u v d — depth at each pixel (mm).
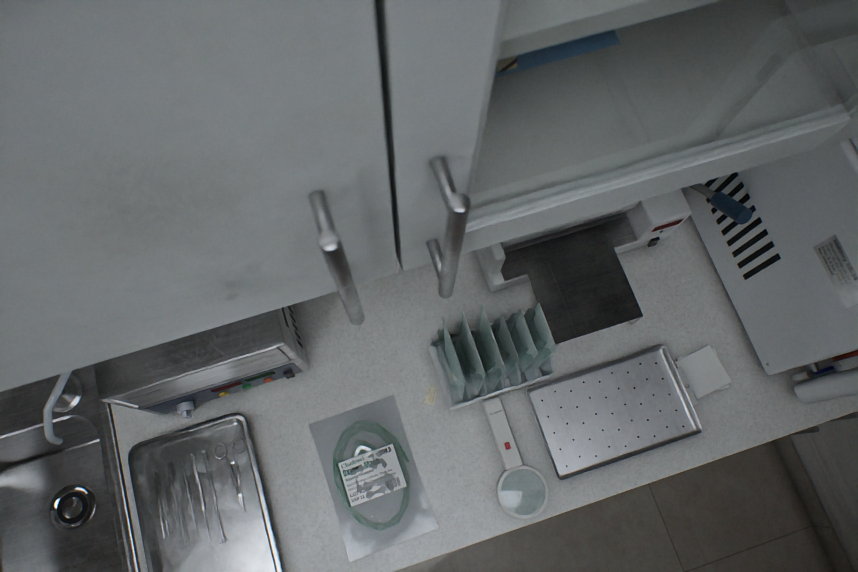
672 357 1134
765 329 1069
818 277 910
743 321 1124
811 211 885
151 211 319
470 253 1184
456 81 296
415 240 475
